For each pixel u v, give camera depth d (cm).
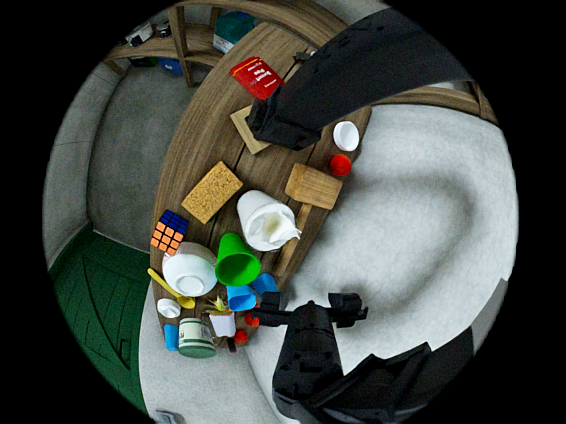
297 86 8.7
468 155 9.6
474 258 8.0
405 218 24.1
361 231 33.2
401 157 26.4
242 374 43.4
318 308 15.6
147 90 45.9
